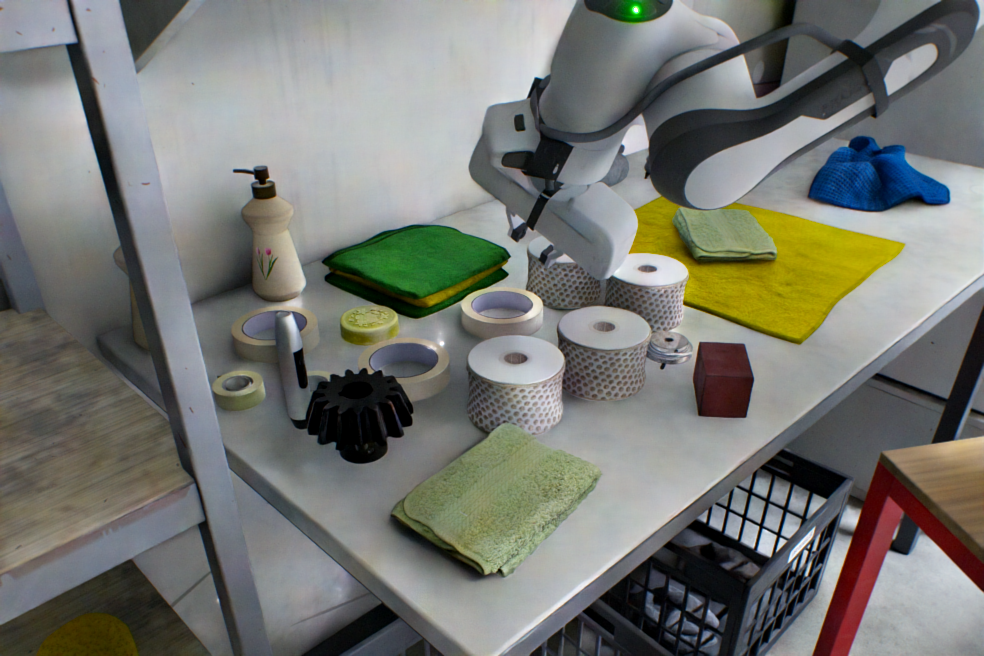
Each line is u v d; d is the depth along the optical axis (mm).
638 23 644
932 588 1845
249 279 1163
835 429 2074
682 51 692
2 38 460
